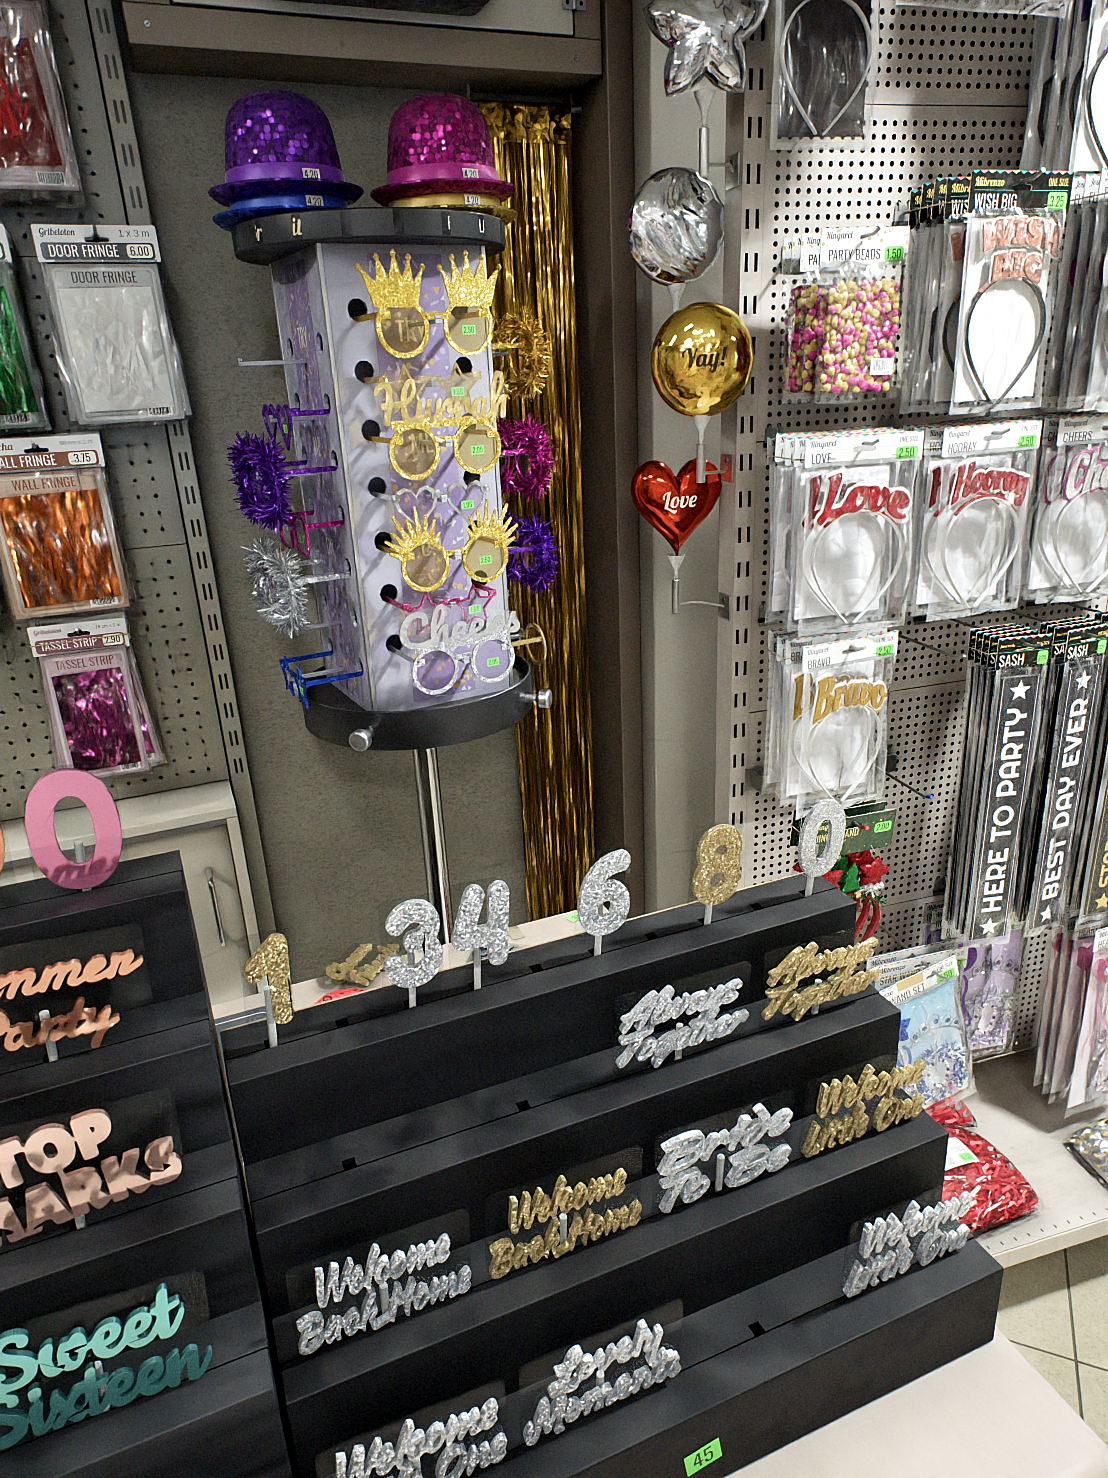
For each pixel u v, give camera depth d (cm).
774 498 126.1
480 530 123.0
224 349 152.3
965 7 123.9
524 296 161.1
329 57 133.9
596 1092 58.5
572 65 146.0
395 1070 56.3
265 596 135.5
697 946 62.6
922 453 124.2
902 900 171.4
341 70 140.4
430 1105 58.1
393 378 119.6
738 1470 55.6
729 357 124.9
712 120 150.6
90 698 141.0
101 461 133.0
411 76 144.7
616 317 159.5
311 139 113.4
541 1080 59.7
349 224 108.0
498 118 151.2
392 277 108.8
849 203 130.8
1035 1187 162.1
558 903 203.5
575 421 171.2
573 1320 54.0
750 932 63.9
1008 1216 153.0
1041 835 147.7
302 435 132.5
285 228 109.6
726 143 125.4
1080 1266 168.5
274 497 119.1
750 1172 58.9
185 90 140.3
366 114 149.9
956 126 128.6
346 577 127.9
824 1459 55.9
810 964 61.8
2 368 125.2
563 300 170.2
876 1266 58.0
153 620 153.2
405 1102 57.3
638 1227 56.5
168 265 146.0
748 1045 61.8
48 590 135.0
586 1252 55.1
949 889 151.8
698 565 174.4
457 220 112.3
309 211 108.0
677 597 146.4
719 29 112.8
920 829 171.0
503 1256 52.8
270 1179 53.4
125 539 148.1
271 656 170.0
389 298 109.3
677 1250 55.6
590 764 194.7
